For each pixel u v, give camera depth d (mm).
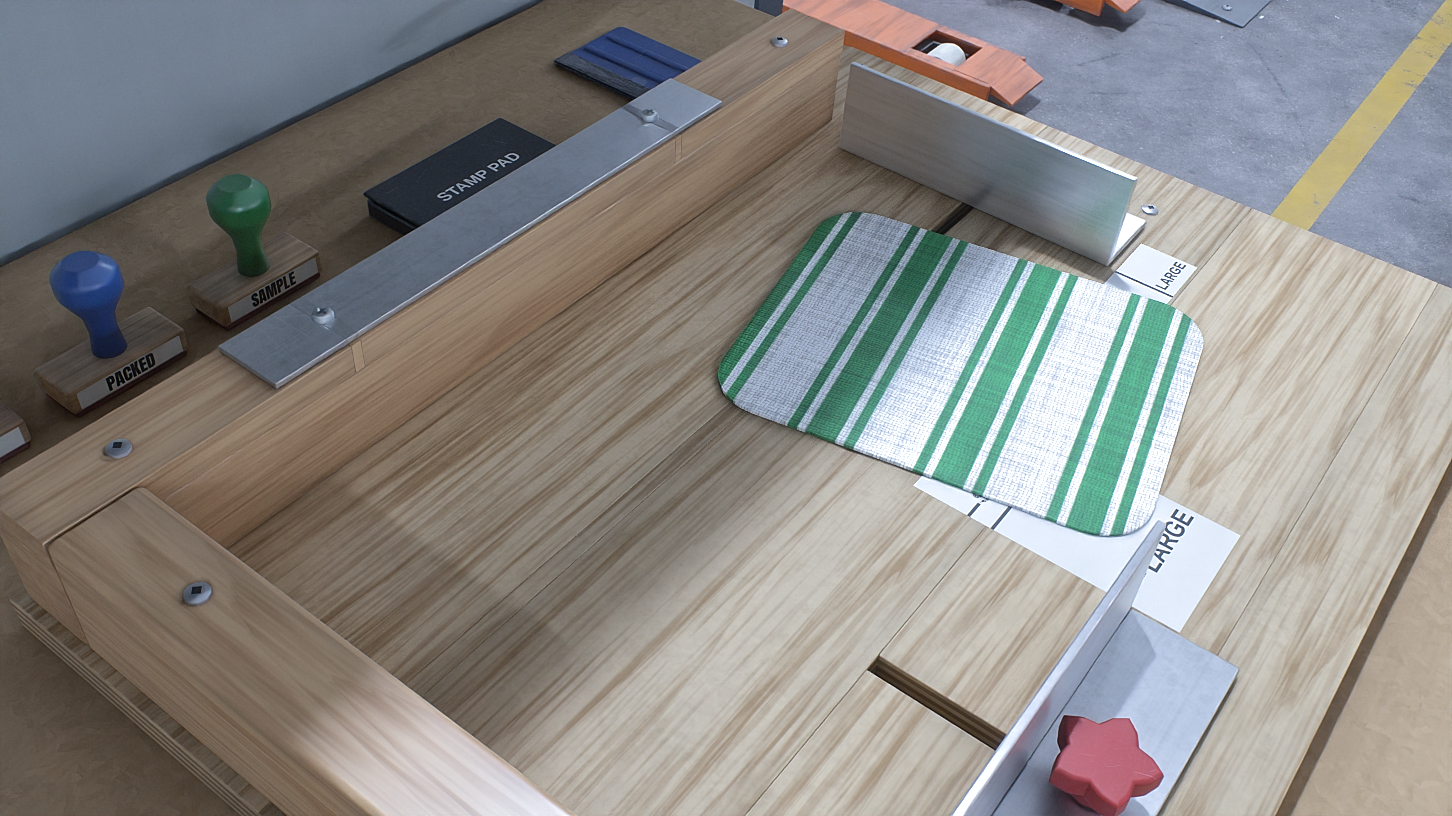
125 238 733
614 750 498
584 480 598
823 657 535
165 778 498
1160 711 521
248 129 829
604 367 654
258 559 554
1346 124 2703
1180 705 523
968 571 573
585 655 529
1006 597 564
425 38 918
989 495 604
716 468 608
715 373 656
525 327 660
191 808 490
